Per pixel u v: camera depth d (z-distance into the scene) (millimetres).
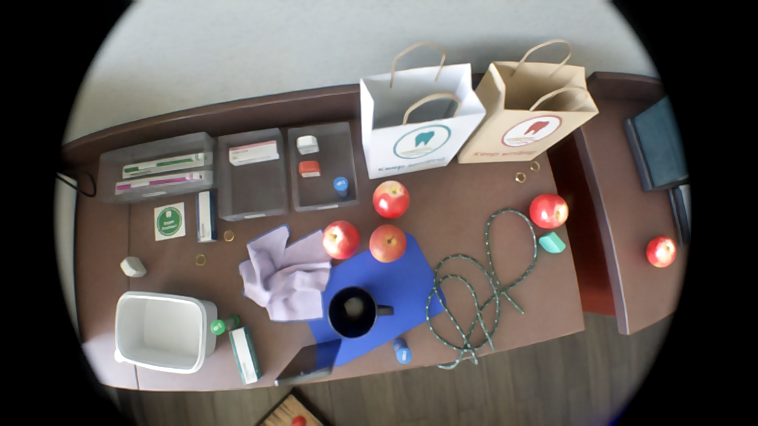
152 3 267
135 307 469
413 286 513
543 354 1335
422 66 474
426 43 324
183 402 1253
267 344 491
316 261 521
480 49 445
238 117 511
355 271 516
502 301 514
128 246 519
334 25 365
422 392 1295
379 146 411
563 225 544
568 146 653
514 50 452
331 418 1263
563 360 1329
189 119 486
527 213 548
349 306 498
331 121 577
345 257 482
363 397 1286
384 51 428
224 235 525
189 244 523
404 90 423
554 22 389
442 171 561
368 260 521
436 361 492
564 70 400
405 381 1304
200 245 523
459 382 1306
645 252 537
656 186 535
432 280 516
